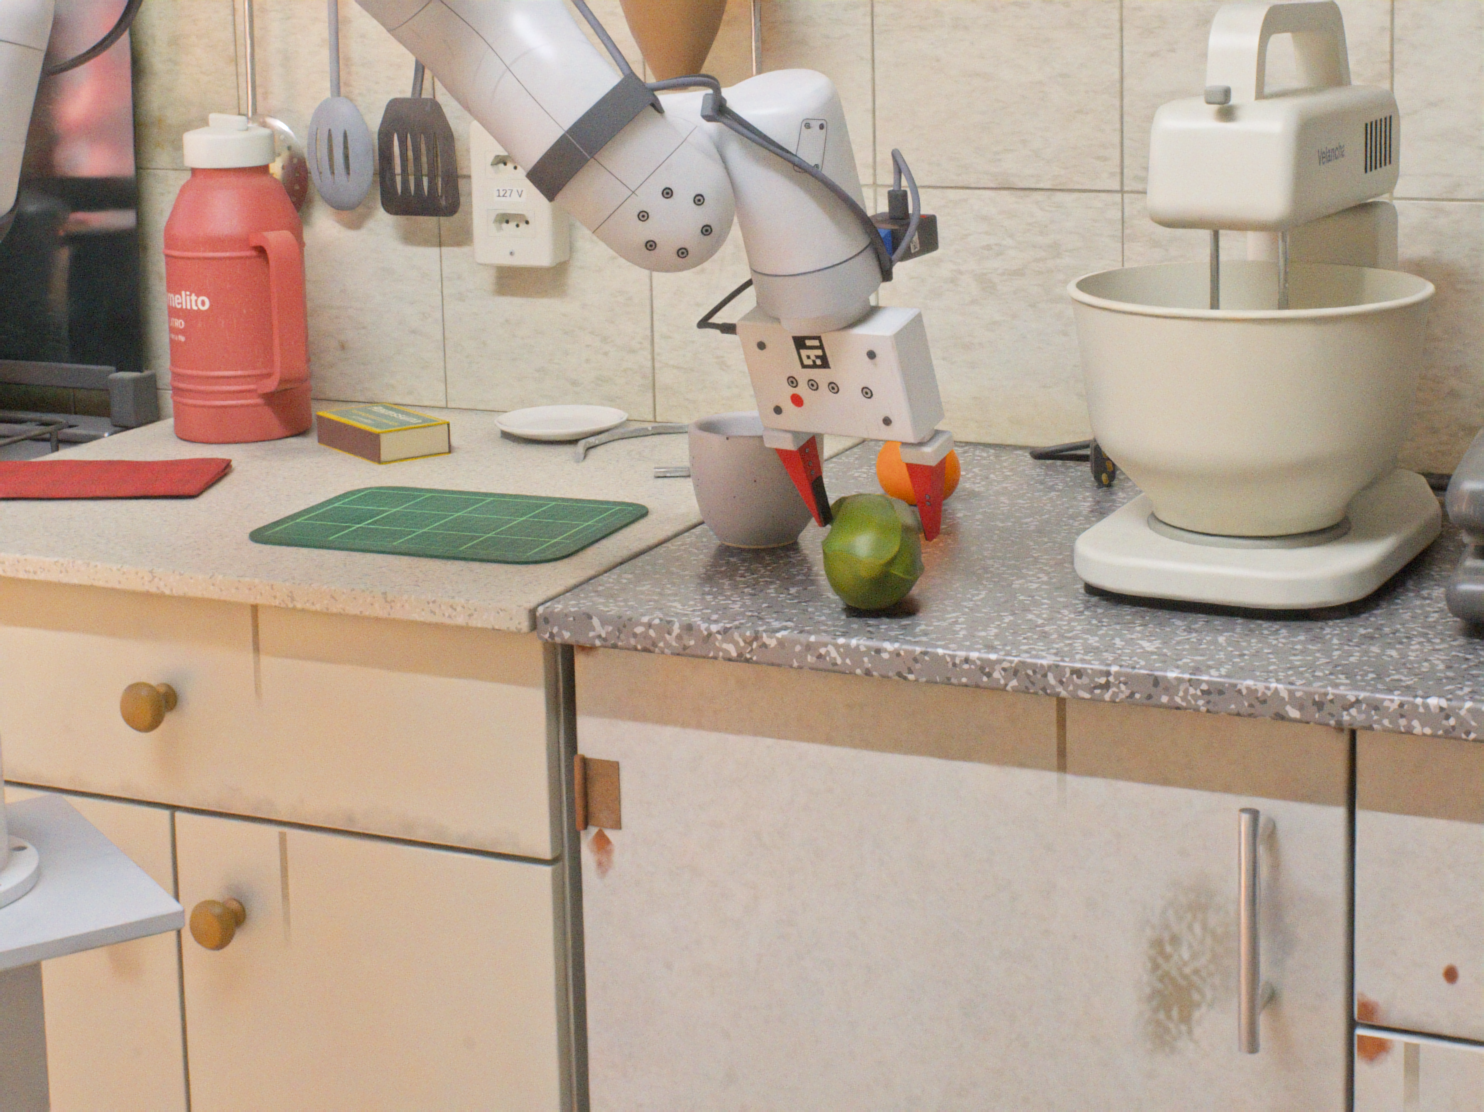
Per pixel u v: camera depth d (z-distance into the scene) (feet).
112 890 4.496
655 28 6.347
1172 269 5.521
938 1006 5.036
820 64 6.667
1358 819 4.639
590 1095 5.400
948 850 4.982
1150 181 5.050
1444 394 6.119
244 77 7.412
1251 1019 4.621
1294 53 5.584
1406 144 6.081
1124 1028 4.880
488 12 4.622
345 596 5.344
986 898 4.963
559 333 7.094
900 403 4.986
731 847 5.180
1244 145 4.959
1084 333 5.135
